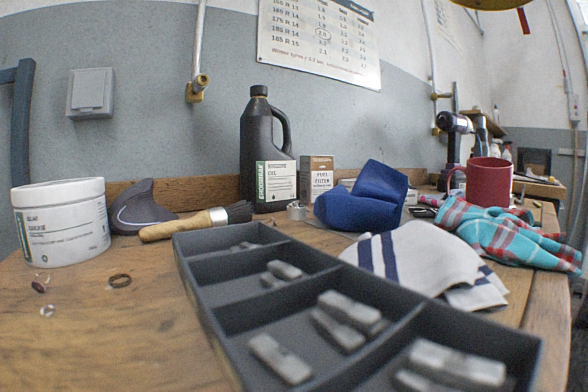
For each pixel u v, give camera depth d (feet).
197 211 1.487
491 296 0.409
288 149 1.564
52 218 0.535
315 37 1.836
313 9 1.783
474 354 0.268
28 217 0.480
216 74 1.482
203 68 1.427
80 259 0.621
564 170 3.604
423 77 2.887
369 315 0.360
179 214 1.397
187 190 1.431
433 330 0.340
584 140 2.960
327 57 1.930
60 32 0.826
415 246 0.616
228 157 1.621
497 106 5.102
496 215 0.820
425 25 2.765
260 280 0.586
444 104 3.322
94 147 1.130
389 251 0.651
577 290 3.012
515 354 0.208
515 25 3.855
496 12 4.203
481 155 2.420
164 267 0.680
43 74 0.835
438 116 2.122
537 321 0.306
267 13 1.571
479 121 2.626
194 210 1.472
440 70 3.202
